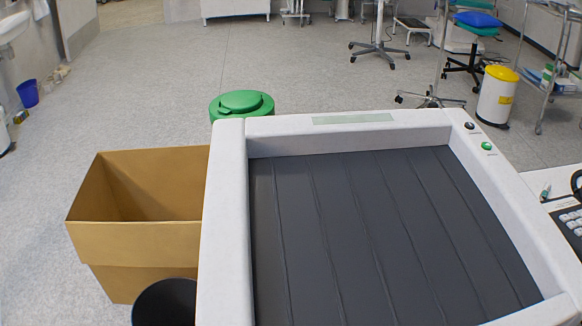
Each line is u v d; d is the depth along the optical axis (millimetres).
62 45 3497
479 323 273
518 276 310
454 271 326
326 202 413
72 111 2499
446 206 403
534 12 3765
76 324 1109
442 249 350
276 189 428
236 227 334
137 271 1103
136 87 2789
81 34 3684
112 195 1378
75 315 1142
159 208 1446
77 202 1063
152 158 1305
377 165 466
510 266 322
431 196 417
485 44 3831
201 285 280
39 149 2076
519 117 2415
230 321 253
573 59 3210
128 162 1304
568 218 443
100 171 1277
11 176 1827
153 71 3046
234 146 441
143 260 1035
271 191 428
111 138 2176
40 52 3007
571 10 1842
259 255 351
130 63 3249
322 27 4001
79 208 1073
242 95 604
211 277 287
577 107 2621
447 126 488
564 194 535
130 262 1035
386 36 3793
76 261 1368
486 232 363
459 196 416
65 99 2683
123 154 1282
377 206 406
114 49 3653
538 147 2090
